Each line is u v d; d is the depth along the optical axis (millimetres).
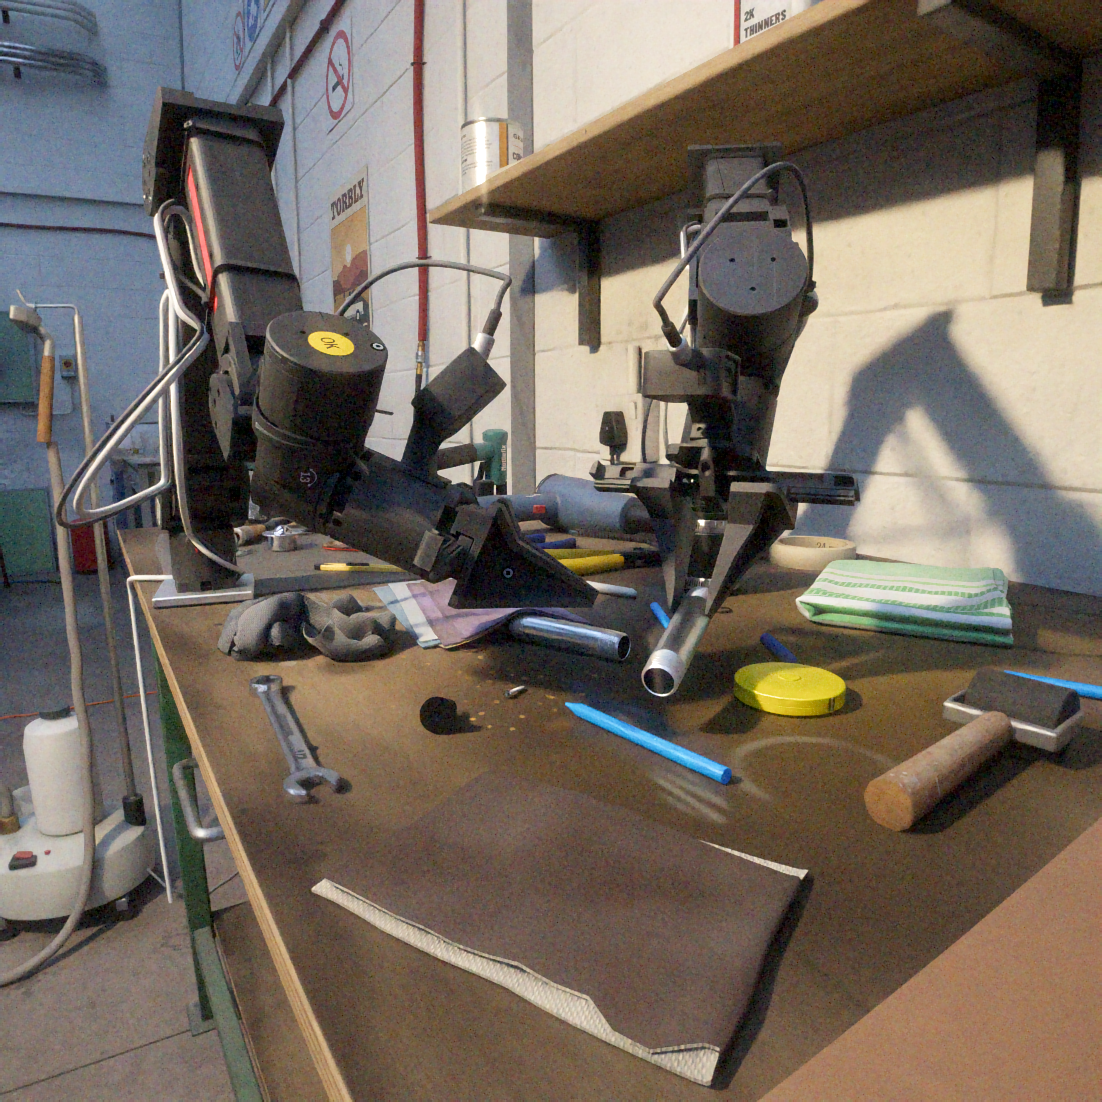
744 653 562
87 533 5150
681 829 324
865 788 357
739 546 451
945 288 837
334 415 385
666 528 475
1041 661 535
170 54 5205
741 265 432
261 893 279
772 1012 221
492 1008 224
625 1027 211
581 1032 215
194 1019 1322
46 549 5241
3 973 1386
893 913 265
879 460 932
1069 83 675
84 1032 1286
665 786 362
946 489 862
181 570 716
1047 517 770
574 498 1081
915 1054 200
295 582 801
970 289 813
